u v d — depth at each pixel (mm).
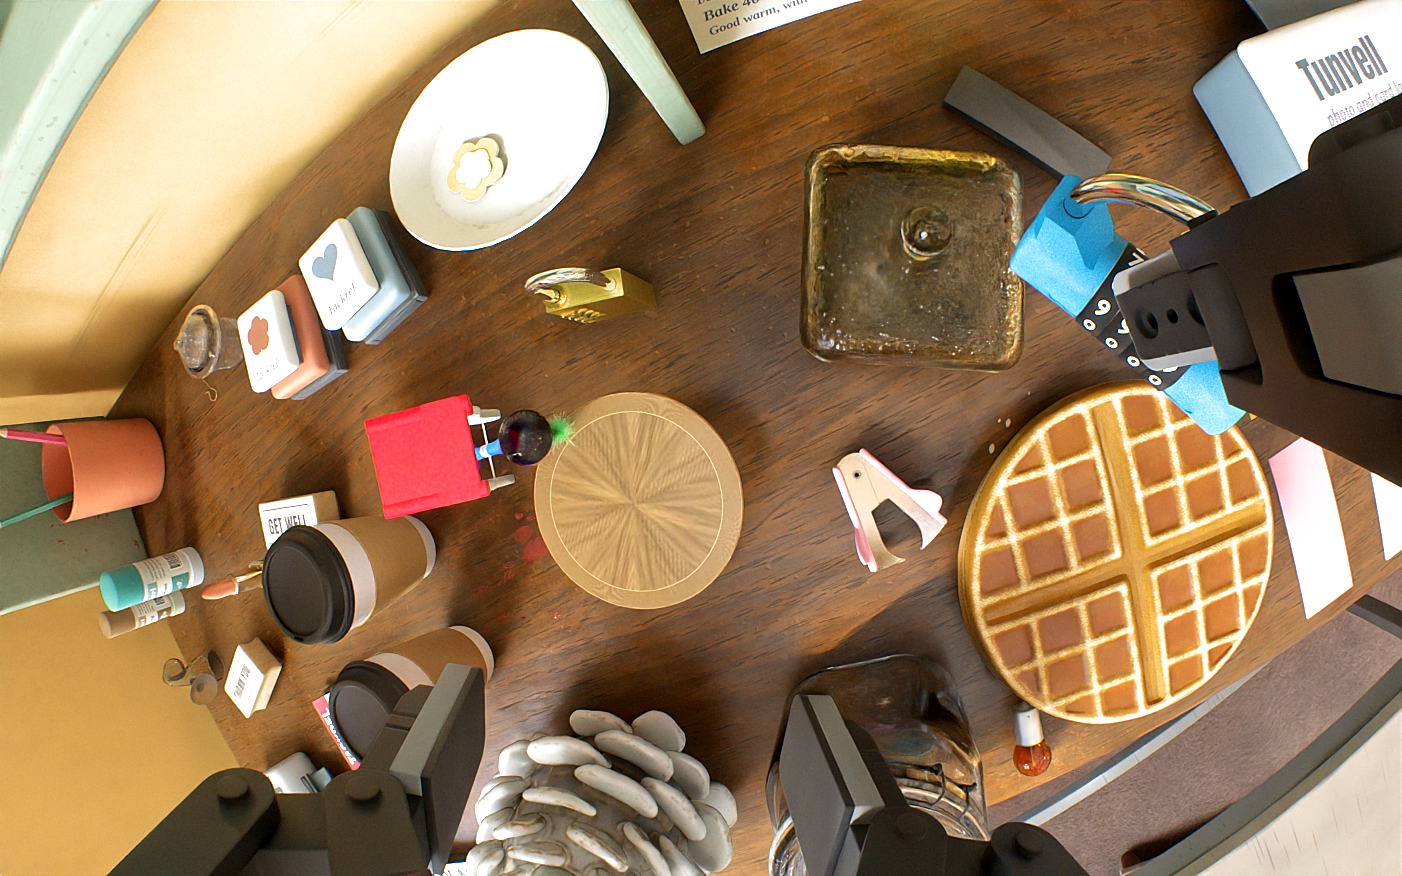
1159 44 256
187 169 328
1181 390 127
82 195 272
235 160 354
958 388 311
